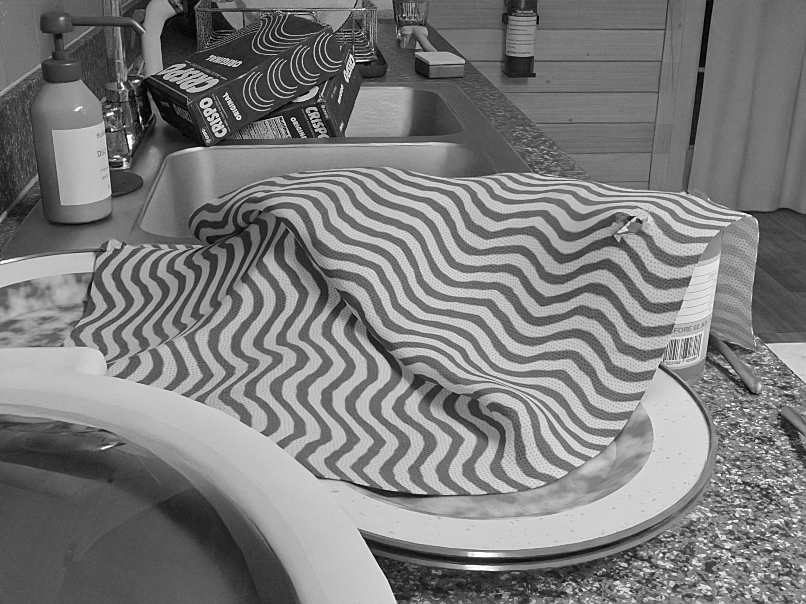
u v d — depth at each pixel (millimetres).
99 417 248
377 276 638
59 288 737
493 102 1474
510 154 1171
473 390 558
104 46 1484
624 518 453
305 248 651
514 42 3535
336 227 650
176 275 723
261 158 1202
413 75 1679
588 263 608
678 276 571
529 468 514
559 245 630
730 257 646
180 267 729
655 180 3910
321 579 185
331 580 185
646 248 585
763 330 2924
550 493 500
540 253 639
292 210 658
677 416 542
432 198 685
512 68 3573
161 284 723
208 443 230
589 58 3703
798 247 3620
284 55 1195
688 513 504
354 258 640
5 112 959
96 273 746
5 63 1008
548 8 3613
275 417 532
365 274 636
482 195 685
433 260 659
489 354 615
